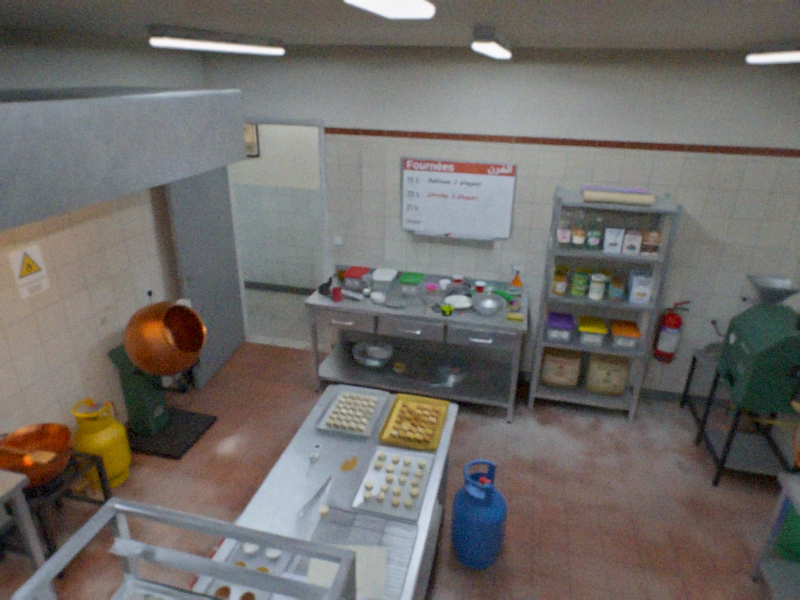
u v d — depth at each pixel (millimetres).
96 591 2754
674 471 3678
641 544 3101
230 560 1955
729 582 2882
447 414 2813
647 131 3733
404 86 4005
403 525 2123
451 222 4300
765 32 2083
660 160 3783
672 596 2797
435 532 2925
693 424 4178
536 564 2959
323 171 4399
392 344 4894
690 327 4184
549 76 3747
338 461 2460
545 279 4265
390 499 2248
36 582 1099
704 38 2485
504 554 3016
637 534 3168
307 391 4488
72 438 3313
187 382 4577
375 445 2569
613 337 4002
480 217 4228
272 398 4383
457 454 3792
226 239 4702
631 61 3595
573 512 3315
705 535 3172
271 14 1796
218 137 3084
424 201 4287
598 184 3942
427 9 857
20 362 2999
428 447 2520
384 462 2458
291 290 6402
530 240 4222
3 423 2939
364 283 4184
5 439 2824
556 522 3238
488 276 4421
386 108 4098
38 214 1995
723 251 3914
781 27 1862
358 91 4099
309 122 4270
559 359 4232
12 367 2954
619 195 3589
